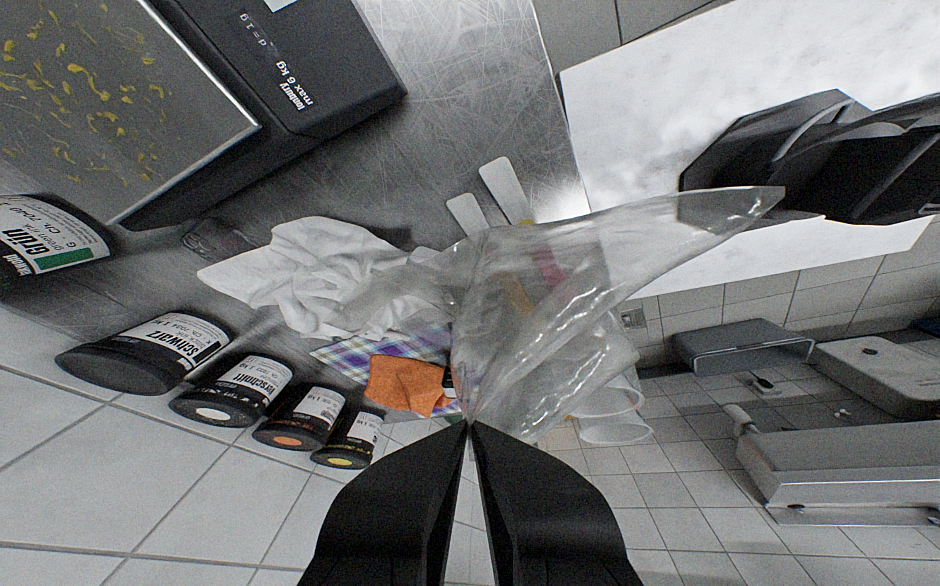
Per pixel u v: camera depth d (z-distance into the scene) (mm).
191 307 392
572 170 234
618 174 361
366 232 268
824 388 1303
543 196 251
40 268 266
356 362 463
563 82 299
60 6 136
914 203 211
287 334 423
